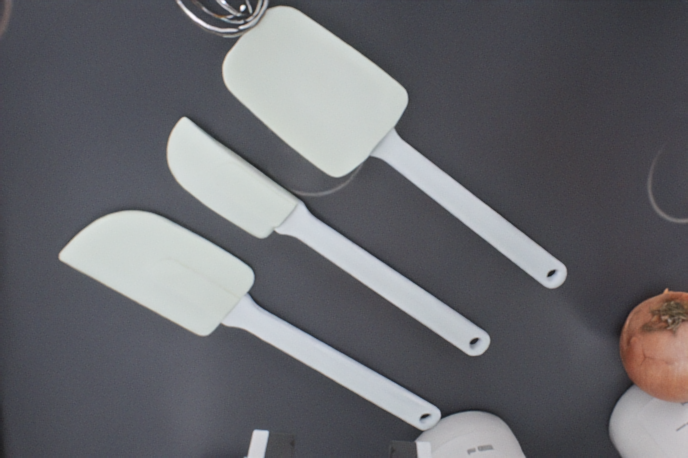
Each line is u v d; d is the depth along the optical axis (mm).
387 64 413
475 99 439
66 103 367
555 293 517
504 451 500
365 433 512
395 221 454
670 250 536
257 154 410
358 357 485
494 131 452
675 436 527
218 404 464
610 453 602
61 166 378
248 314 437
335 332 471
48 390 424
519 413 551
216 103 391
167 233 403
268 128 406
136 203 398
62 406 431
